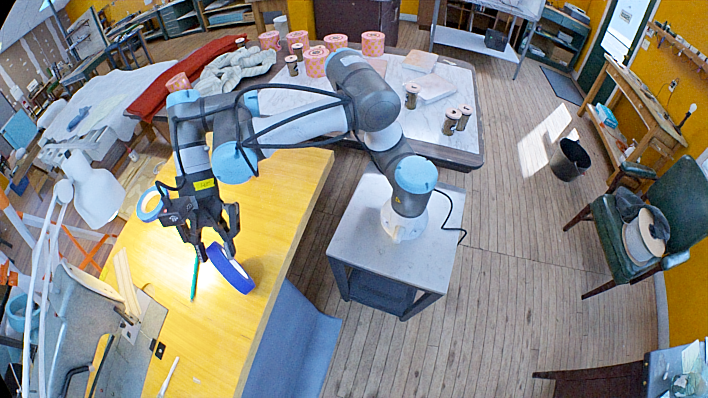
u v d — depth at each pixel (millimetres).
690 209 570
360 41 1792
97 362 326
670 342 678
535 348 1006
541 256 1294
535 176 1636
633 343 873
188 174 341
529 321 1092
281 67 1041
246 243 544
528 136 1884
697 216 517
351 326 1124
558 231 1383
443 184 744
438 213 689
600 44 1975
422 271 599
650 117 1027
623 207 889
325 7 1594
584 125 2072
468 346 1052
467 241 1364
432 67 995
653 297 1011
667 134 934
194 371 378
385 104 327
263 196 615
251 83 972
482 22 3046
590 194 1553
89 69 1904
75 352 197
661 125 894
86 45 1996
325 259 1312
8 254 1010
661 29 752
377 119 341
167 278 485
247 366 413
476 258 1306
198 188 353
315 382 970
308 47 1117
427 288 577
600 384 476
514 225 1415
